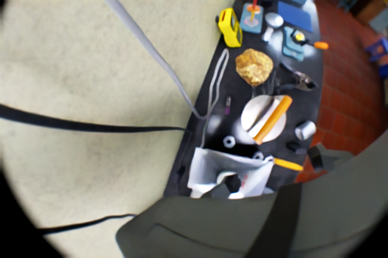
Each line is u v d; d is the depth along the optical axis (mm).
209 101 319
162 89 167
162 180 269
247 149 298
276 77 322
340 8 1012
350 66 861
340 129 778
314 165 54
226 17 253
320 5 1113
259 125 303
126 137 115
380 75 603
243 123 313
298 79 302
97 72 66
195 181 222
